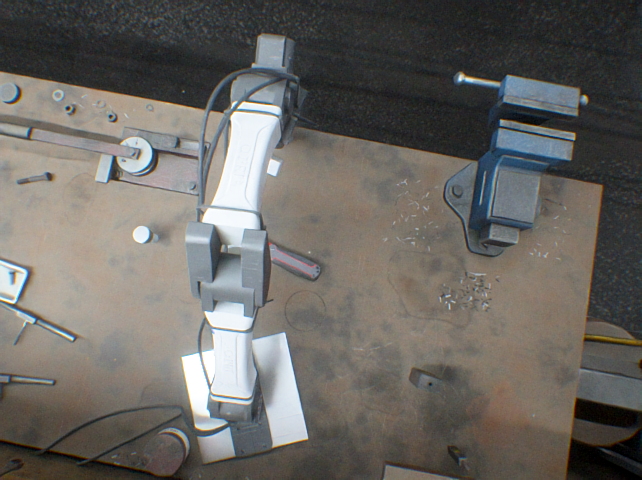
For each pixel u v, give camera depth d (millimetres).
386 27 1874
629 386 1006
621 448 1425
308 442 858
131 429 860
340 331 882
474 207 867
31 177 907
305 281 893
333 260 898
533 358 876
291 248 901
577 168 1804
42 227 906
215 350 638
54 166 920
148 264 897
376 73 1850
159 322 884
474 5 1886
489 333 882
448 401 867
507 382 871
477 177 884
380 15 1880
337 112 1831
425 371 869
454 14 1881
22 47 1863
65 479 804
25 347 878
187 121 932
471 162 908
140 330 882
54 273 895
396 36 1869
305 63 1855
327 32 1871
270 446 836
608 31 1873
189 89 1842
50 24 1875
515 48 1864
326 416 863
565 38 1869
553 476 851
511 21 1878
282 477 850
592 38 1869
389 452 856
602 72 1852
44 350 877
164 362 875
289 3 1886
